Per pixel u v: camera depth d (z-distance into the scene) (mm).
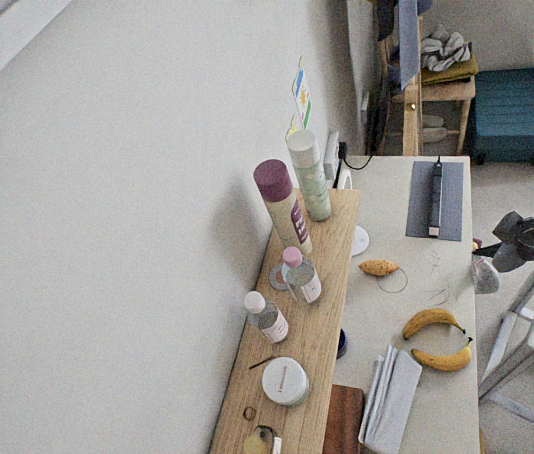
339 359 1037
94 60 325
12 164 264
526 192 1979
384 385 888
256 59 652
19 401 281
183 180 466
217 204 554
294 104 876
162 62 412
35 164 280
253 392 608
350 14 1492
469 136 2242
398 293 1097
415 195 1265
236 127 596
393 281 1121
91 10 319
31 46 271
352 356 1033
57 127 296
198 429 545
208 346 557
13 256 269
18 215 271
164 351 452
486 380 1333
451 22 2115
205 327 544
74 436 332
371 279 1143
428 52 1876
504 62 2228
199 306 524
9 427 275
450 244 1138
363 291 1128
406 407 903
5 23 225
